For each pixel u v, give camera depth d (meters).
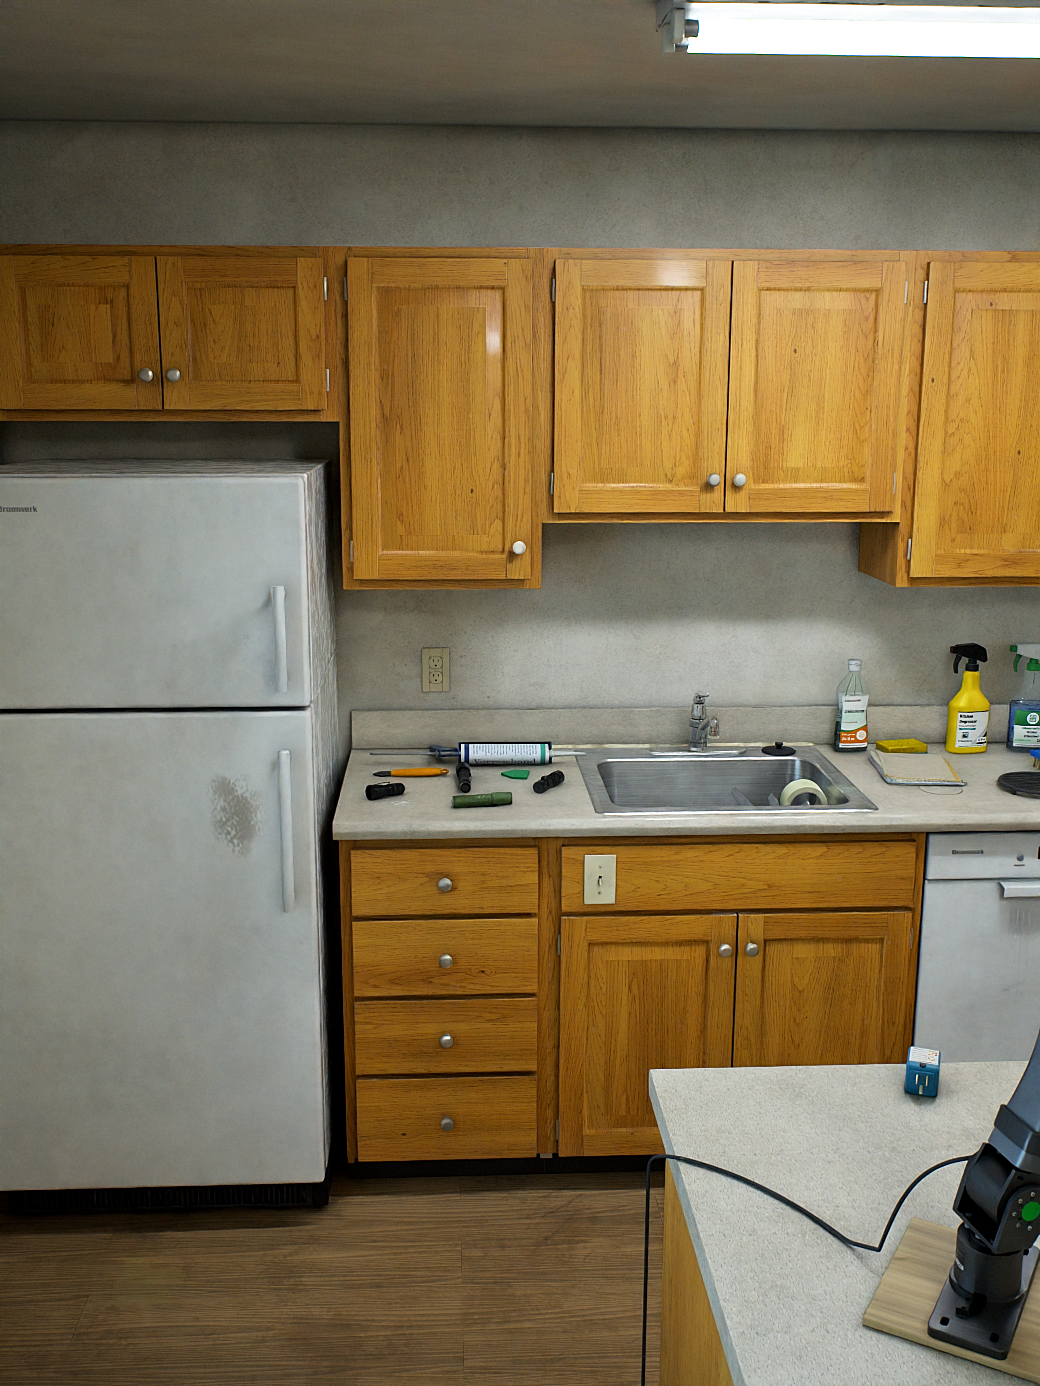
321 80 2.784
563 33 2.415
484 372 3.063
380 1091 3.087
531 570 3.181
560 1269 2.903
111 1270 2.897
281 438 3.388
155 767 2.785
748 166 3.307
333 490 3.421
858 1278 1.432
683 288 3.048
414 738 3.545
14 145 3.215
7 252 2.977
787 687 3.587
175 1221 3.069
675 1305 1.796
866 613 3.556
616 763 3.446
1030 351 3.114
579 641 3.534
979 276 3.072
